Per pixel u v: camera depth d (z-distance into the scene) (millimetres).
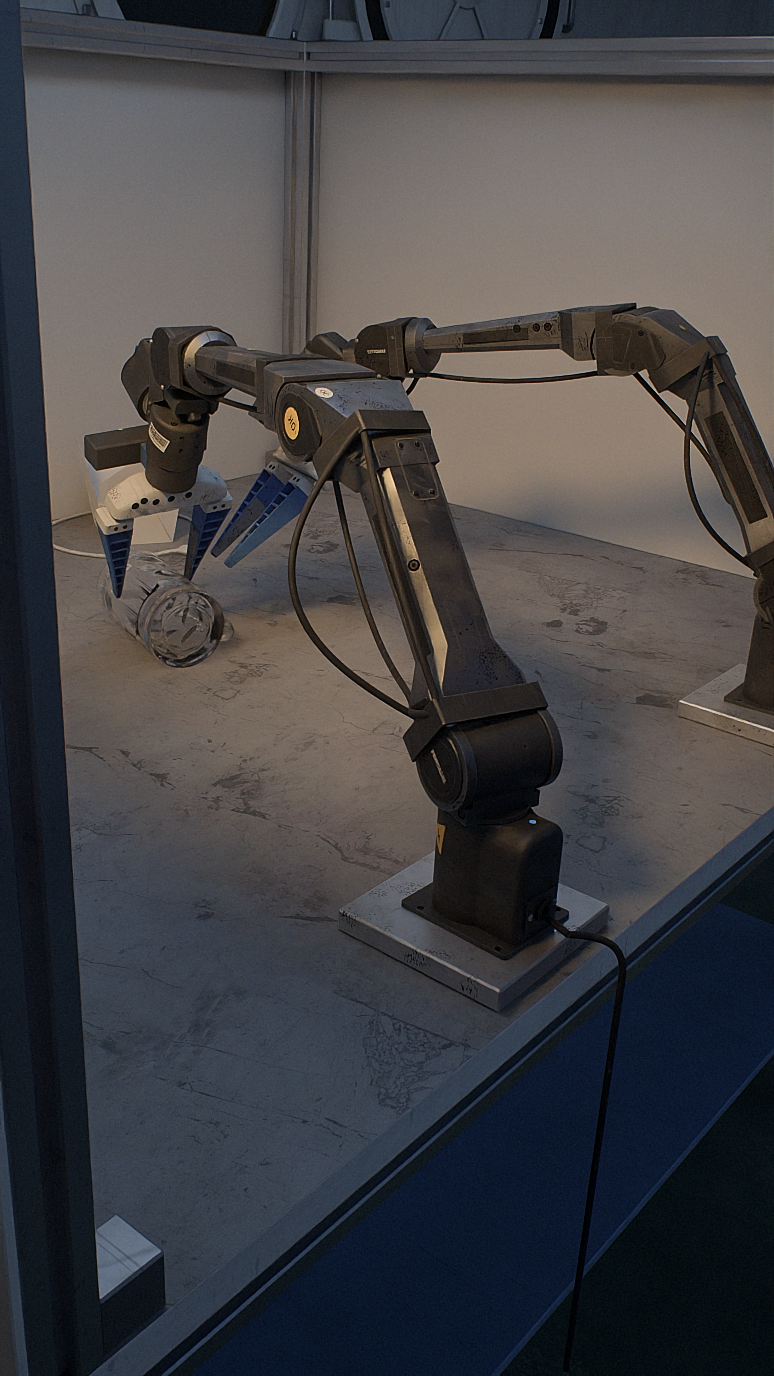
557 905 923
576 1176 1376
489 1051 819
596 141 1689
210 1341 677
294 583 862
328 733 1224
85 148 1704
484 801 861
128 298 1829
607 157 1685
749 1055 1572
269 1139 728
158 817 1061
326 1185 705
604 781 1155
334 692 1314
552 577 1692
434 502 895
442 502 898
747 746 1236
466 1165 1384
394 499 883
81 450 1842
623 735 1247
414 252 1923
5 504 422
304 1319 1196
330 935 915
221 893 960
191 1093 760
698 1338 1470
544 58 1669
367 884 980
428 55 1778
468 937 882
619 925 943
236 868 993
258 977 867
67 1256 552
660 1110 1476
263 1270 679
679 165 1626
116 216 1773
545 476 1887
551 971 887
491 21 2249
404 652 1424
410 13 2157
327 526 1868
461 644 868
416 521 883
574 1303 1016
